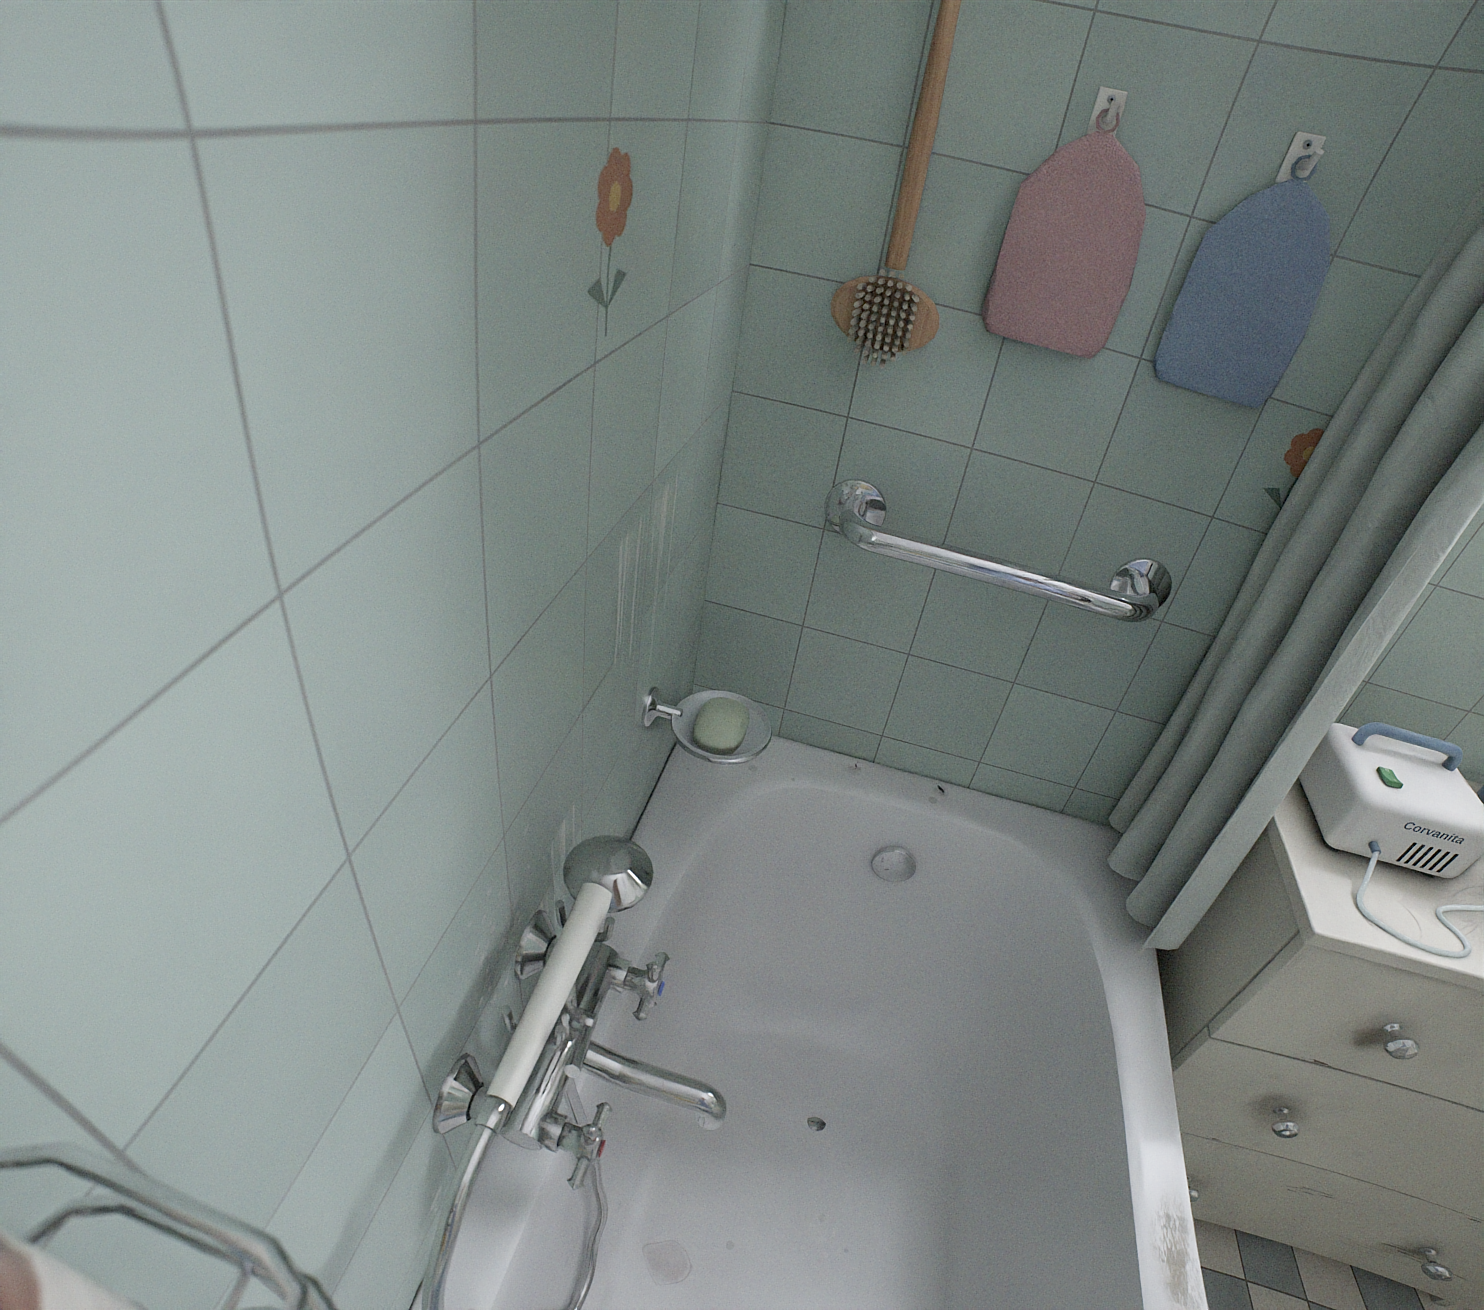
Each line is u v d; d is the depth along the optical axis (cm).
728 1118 115.4
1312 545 73.8
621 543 67.9
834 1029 127.4
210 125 19.0
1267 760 75.3
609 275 49.2
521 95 32.9
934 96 68.4
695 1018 121.9
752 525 104.0
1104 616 98.0
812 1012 128.5
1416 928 73.6
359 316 27.5
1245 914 87.1
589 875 62.7
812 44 70.9
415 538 36.0
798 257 83.5
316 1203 40.0
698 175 60.0
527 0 30.9
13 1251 13.8
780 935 127.8
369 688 35.3
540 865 68.2
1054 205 71.4
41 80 15.2
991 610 101.9
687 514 88.9
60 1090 22.0
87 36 15.8
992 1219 99.3
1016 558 96.9
